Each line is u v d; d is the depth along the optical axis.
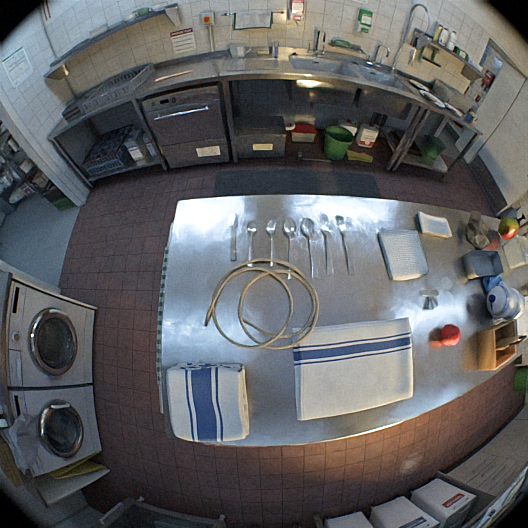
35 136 0.836
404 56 1.020
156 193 1.760
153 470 0.966
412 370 0.451
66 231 1.654
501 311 0.415
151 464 0.986
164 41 0.967
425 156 1.750
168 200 1.727
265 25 0.931
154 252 1.558
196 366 0.422
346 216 0.617
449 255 0.577
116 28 0.547
